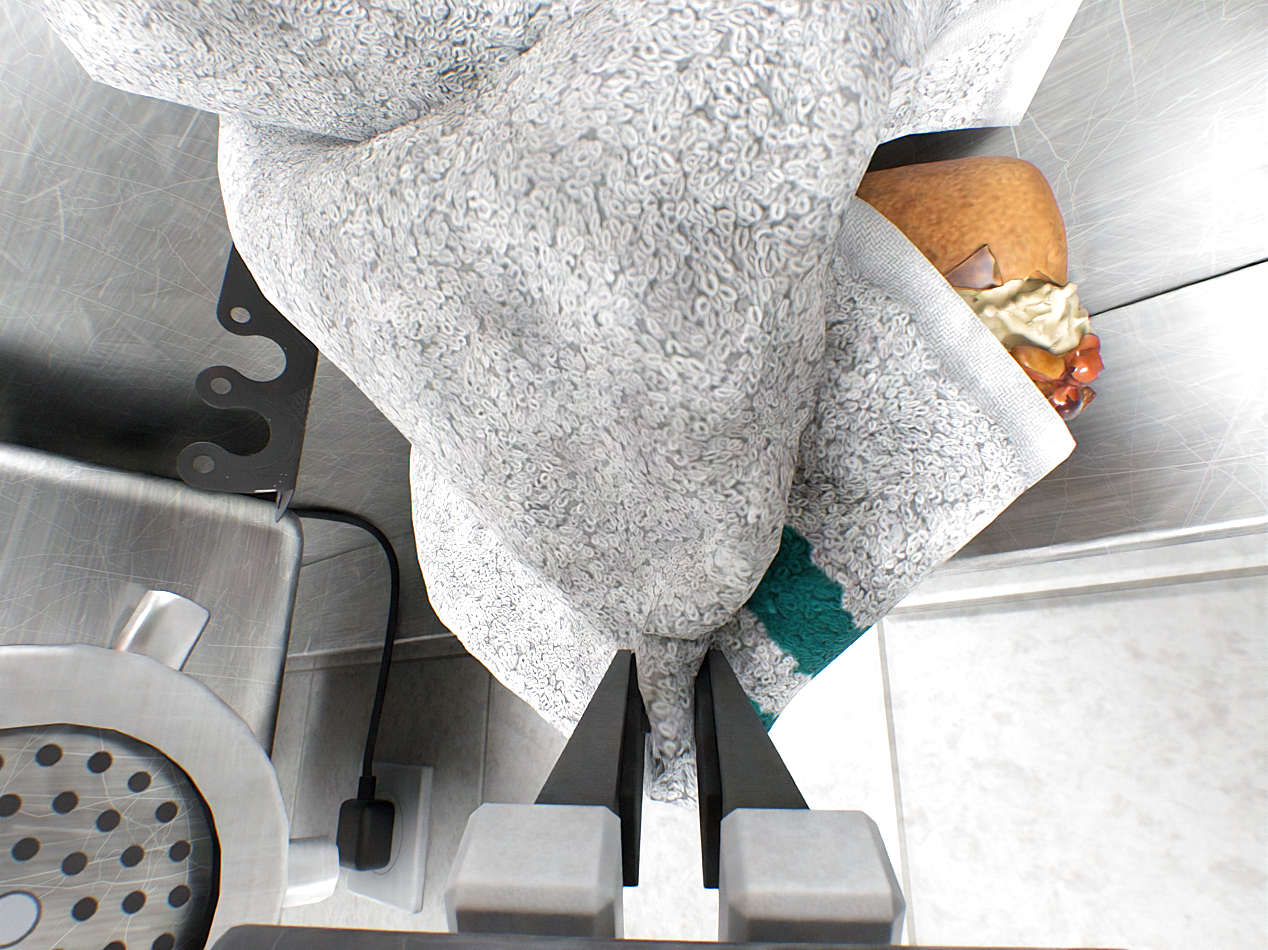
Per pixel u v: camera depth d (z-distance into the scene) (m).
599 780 0.075
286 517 0.355
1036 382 0.140
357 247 0.086
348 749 0.525
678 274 0.068
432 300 0.083
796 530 0.111
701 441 0.077
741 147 0.063
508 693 0.417
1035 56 0.136
